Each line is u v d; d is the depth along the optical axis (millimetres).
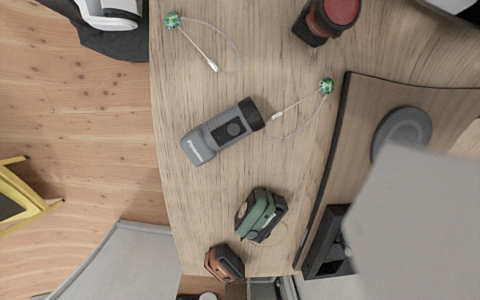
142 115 1010
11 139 1035
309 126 185
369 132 172
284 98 175
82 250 1474
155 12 141
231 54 159
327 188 195
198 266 266
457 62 161
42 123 997
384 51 156
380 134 166
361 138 174
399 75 165
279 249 252
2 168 989
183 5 140
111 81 925
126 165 1126
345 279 476
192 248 248
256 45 156
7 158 1087
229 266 219
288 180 208
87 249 1468
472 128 190
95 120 1005
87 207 1266
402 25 147
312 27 119
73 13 552
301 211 226
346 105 162
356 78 152
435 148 182
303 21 127
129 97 967
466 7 134
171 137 186
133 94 962
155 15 142
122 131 1040
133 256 1014
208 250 250
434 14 146
